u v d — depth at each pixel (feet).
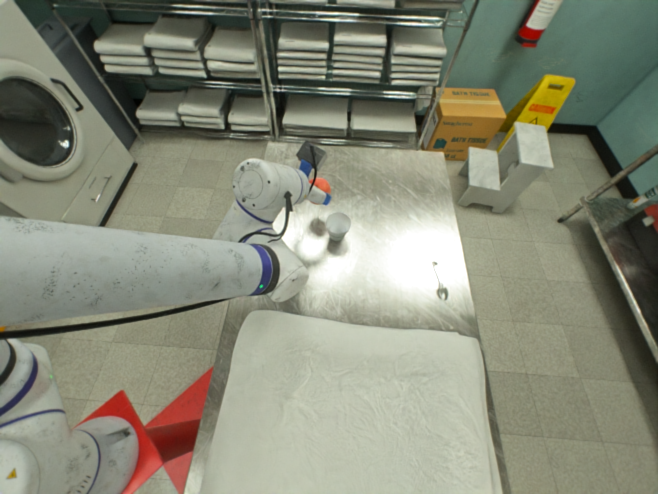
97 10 6.441
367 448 2.021
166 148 7.827
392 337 2.293
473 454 1.820
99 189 6.290
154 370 5.069
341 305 2.730
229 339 2.559
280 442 2.018
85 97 5.797
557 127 8.210
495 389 5.002
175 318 5.531
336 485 1.920
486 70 6.986
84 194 5.916
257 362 2.129
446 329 2.632
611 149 7.585
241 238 1.859
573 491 4.328
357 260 2.971
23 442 1.561
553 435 4.679
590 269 6.192
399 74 6.010
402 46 5.643
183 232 6.500
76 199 5.739
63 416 1.871
